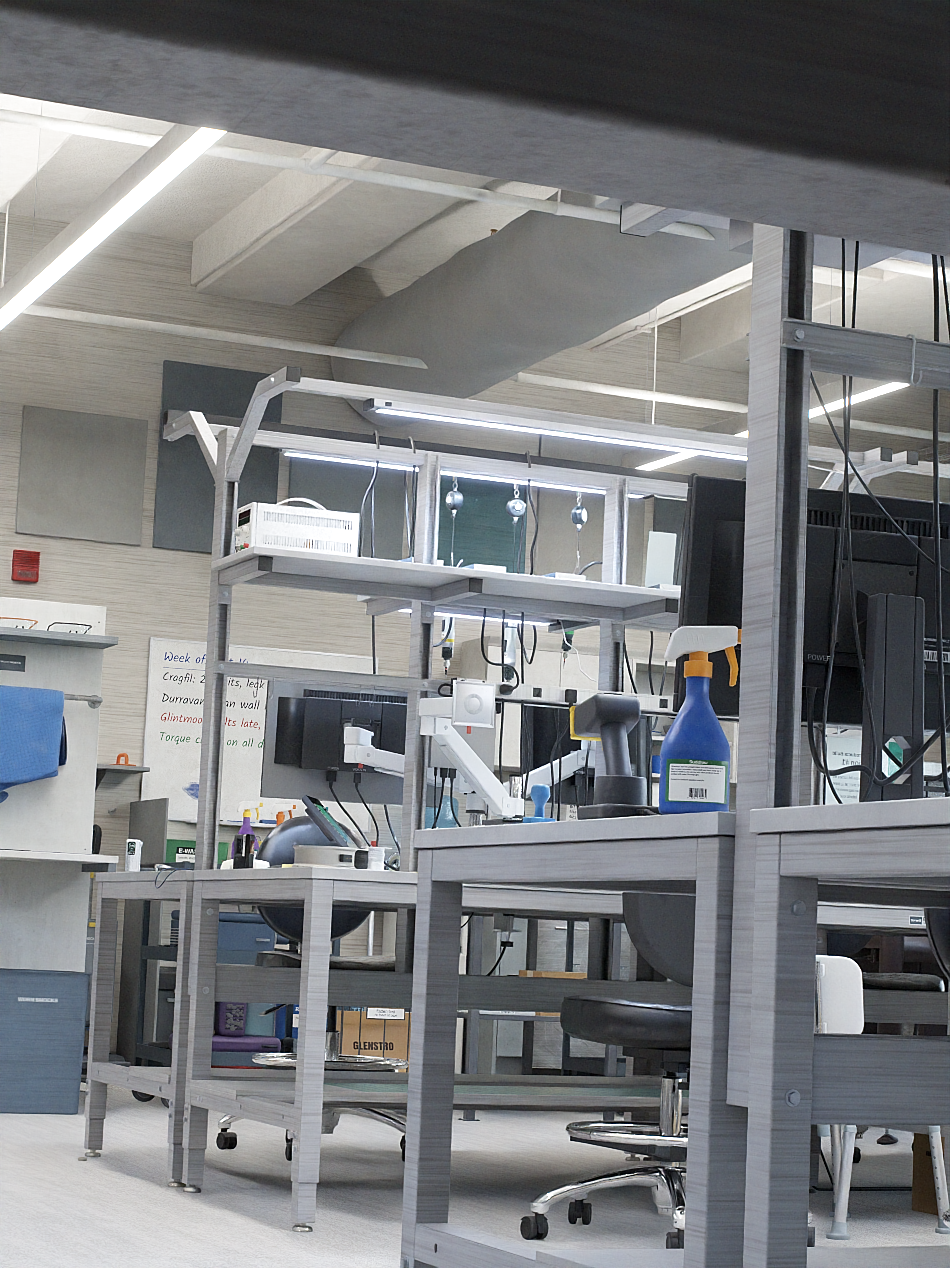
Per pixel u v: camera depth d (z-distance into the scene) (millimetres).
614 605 7111
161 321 12146
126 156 10937
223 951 9582
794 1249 2701
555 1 500
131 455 11996
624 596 6921
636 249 9584
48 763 9275
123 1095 10195
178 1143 6646
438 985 3609
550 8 499
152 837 11485
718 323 12896
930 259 3473
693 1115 2859
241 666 6753
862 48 528
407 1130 3616
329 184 10481
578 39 501
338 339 12368
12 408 11815
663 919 5722
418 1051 3604
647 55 507
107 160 11005
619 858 3085
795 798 2819
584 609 7095
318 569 6663
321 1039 5810
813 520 3230
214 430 7298
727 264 9473
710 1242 2812
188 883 6722
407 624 12511
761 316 2910
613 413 13077
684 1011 5764
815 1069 2747
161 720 11952
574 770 7266
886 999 7406
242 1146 8009
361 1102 6609
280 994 6670
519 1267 3241
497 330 10787
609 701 3253
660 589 6883
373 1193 6709
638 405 13140
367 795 7280
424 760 6944
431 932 3612
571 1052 11992
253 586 12209
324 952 5833
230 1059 9553
